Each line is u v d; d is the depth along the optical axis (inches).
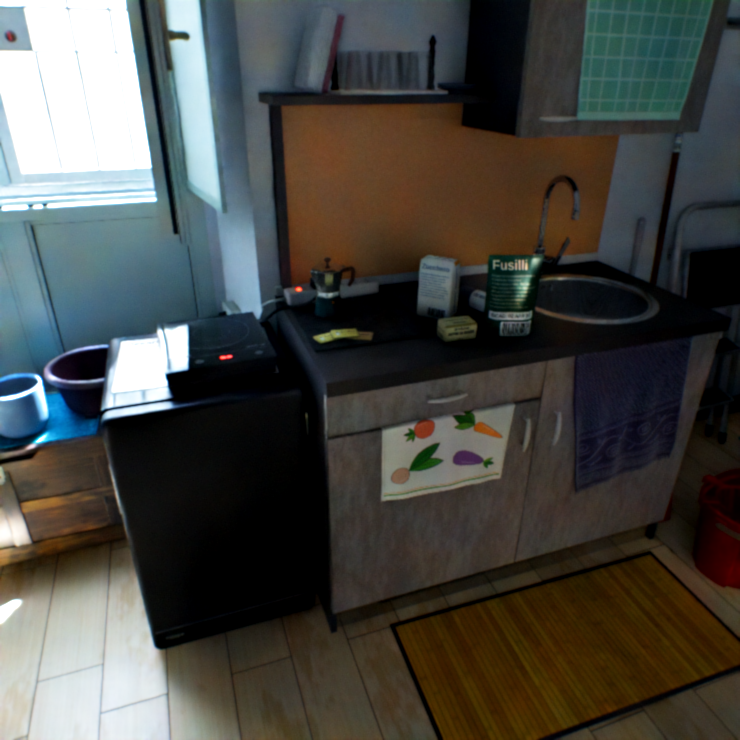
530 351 57.49
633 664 64.58
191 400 53.71
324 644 66.75
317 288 63.24
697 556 76.50
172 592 61.29
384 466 58.50
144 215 78.88
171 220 59.07
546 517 70.77
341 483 57.63
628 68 58.79
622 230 84.56
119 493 54.13
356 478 57.99
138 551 57.61
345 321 62.93
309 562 66.01
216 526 59.46
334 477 57.00
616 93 59.47
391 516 61.92
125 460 52.83
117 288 82.44
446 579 69.56
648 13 57.44
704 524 73.80
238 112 62.92
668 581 75.06
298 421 57.23
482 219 75.59
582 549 78.36
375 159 67.50
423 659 64.97
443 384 56.48
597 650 66.10
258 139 62.79
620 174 80.23
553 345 58.53
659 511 78.29
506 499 66.88
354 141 65.81
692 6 58.61
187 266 84.35
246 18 57.57
